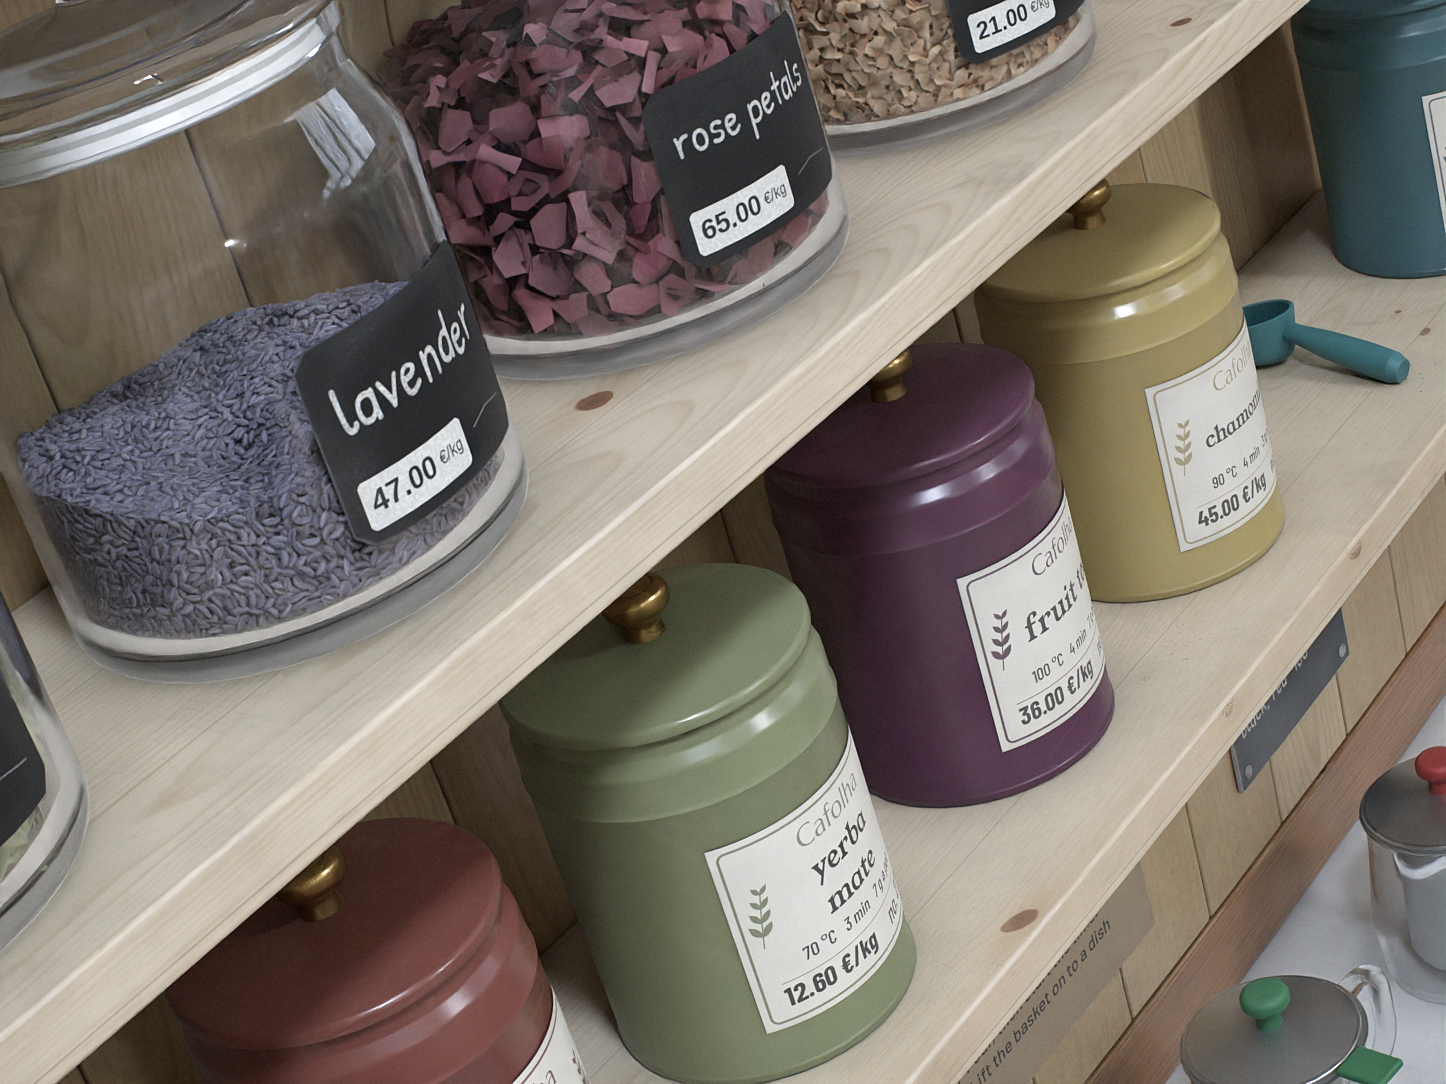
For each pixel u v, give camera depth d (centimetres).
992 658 100.3
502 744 99.8
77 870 65.3
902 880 100.1
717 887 87.4
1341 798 158.4
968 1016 91.8
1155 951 141.8
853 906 90.4
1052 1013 133.4
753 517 110.7
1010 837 100.6
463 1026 76.5
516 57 79.8
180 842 65.1
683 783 85.5
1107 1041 138.6
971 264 87.7
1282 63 144.7
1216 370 109.5
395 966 76.0
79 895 64.1
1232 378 110.4
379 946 76.8
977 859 100.0
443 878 79.4
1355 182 134.2
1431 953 143.5
